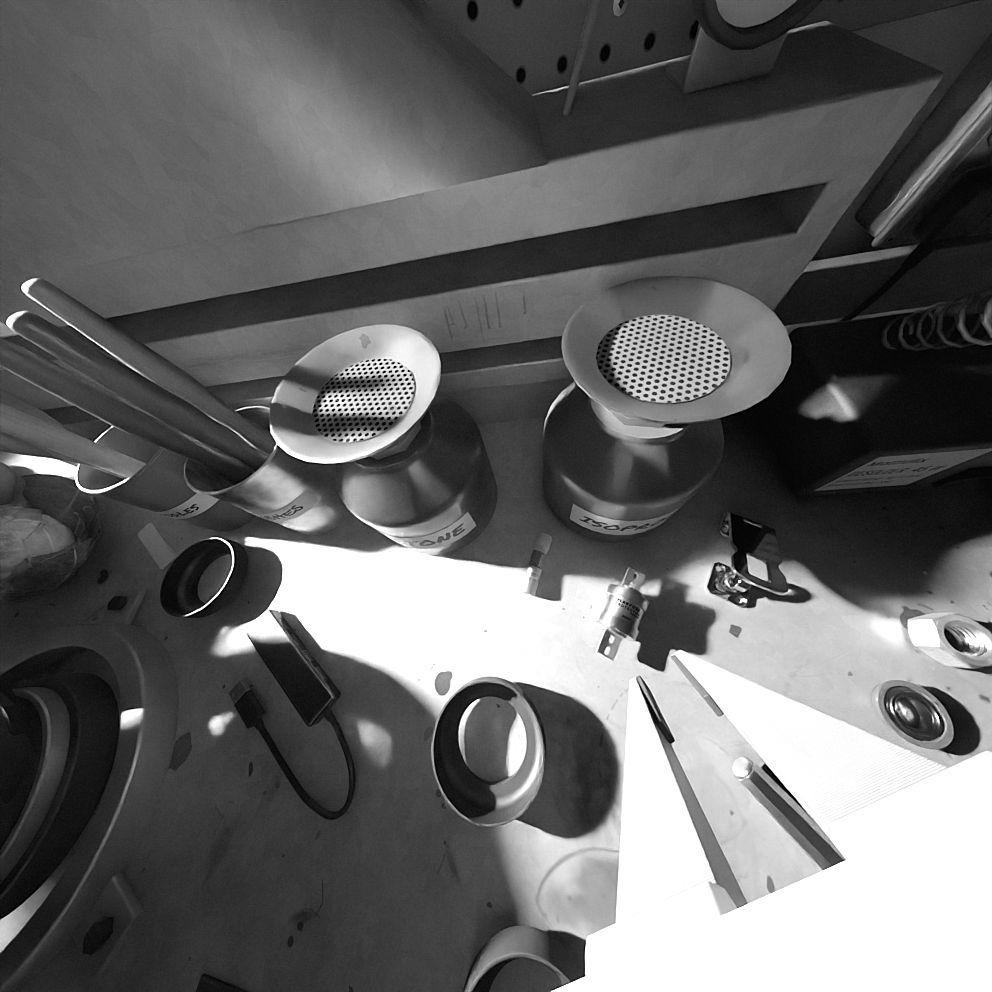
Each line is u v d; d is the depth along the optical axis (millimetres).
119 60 111
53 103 120
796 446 236
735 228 175
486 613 246
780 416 249
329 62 114
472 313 205
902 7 165
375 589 269
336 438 156
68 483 328
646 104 148
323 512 279
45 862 202
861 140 134
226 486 253
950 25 186
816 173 143
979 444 175
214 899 197
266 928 187
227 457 231
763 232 169
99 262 171
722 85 144
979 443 175
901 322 200
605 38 172
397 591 266
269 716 238
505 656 231
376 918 181
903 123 129
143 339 226
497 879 181
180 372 187
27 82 115
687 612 225
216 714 245
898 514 231
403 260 175
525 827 188
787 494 250
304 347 227
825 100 124
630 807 64
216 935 189
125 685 241
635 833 58
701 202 153
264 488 224
